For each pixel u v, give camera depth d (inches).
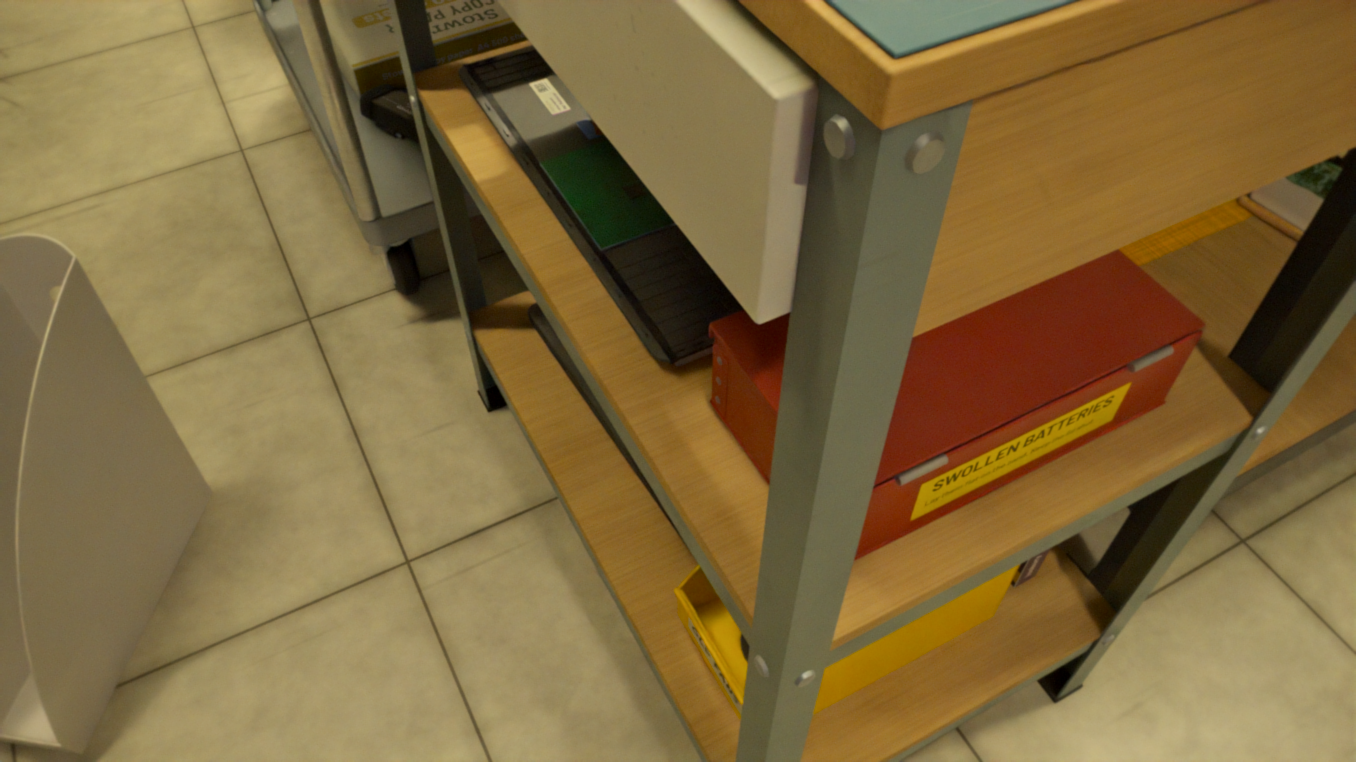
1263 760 36.30
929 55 9.71
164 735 37.11
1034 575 34.93
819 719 31.88
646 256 27.54
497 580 41.28
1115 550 37.03
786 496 16.52
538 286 28.08
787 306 13.63
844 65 10.16
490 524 43.00
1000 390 21.46
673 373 25.63
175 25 68.87
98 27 68.86
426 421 46.58
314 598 40.77
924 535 22.55
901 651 31.78
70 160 59.30
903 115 10.02
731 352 22.23
